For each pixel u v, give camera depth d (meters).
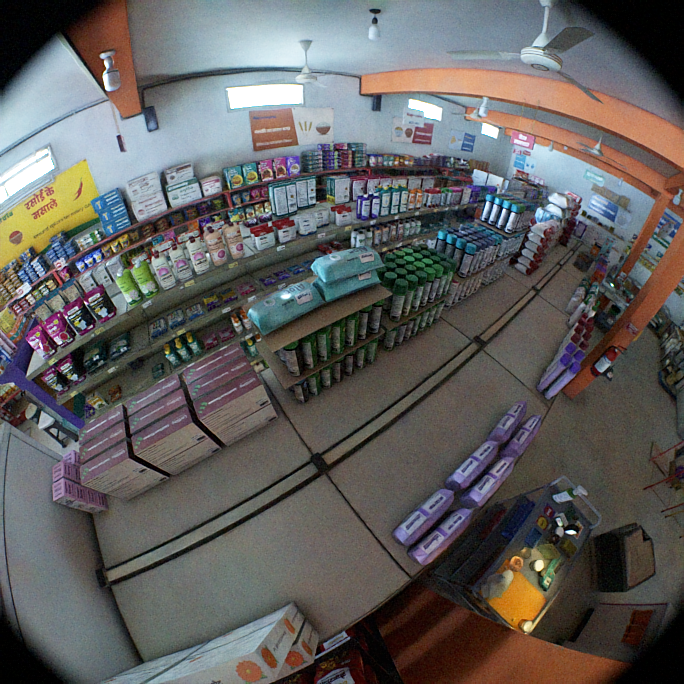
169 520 0.585
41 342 0.928
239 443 0.776
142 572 0.487
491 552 1.226
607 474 1.805
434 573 1.421
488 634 0.489
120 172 1.835
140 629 0.330
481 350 1.044
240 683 0.154
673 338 2.984
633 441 1.986
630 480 1.669
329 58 1.716
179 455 0.638
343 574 0.526
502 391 0.900
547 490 1.146
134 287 1.237
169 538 0.548
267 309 0.608
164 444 0.570
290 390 0.896
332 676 0.424
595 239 2.212
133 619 0.346
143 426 0.570
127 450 0.519
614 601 0.847
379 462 0.742
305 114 2.634
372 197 1.909
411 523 0.543
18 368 0.875
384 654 0.795
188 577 0.480
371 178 2.326
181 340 1.800
